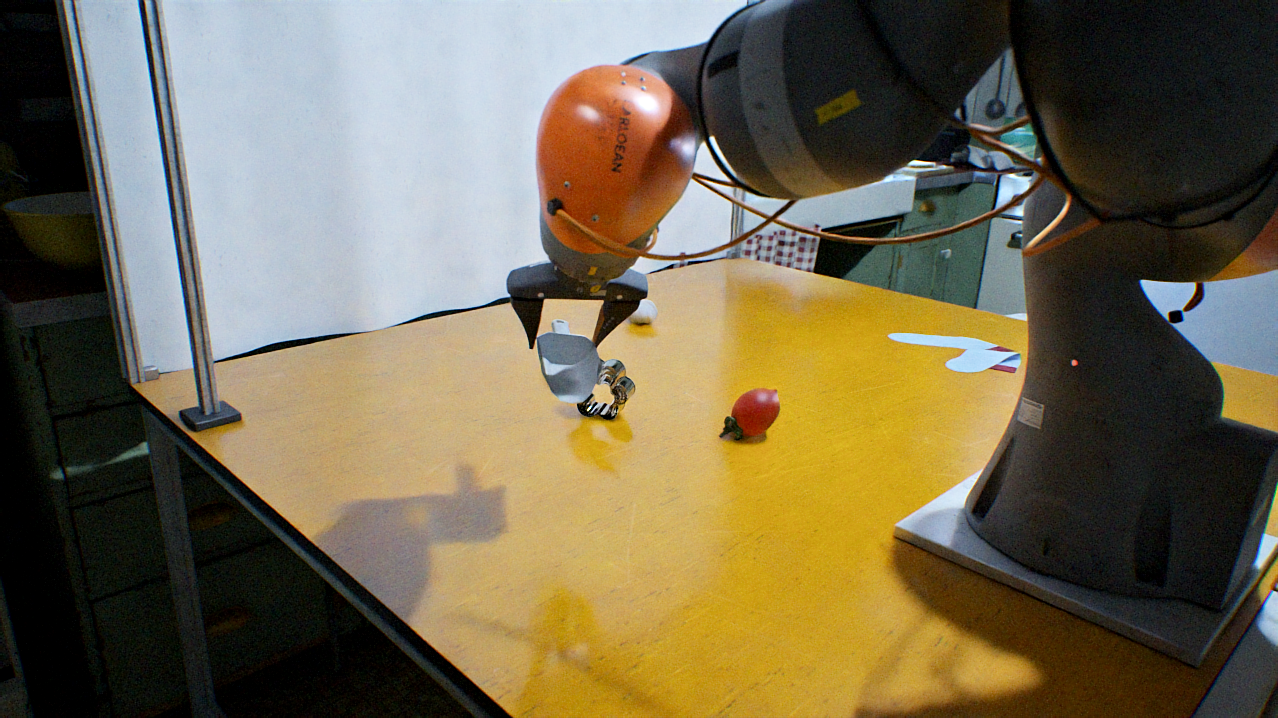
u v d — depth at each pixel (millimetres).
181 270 1116
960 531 926
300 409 1229
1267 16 390
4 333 1445
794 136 551
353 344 1503
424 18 1522
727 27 590
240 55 1340
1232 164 422
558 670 724
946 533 922
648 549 904
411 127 1560
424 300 1673
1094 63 420
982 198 3167
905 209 2902
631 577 855
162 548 1566
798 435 1187
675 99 696
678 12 1934
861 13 512
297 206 1454
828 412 1267
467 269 1707
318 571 936
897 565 888
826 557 898
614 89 655
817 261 3262
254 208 1415
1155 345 809
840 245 3174
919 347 1567
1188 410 800
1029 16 455
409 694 1842
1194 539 808
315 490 1006
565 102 657
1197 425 805
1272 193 656
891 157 550
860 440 1177
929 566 888
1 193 1606
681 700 694
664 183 687
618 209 690
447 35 1552
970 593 845
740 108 565
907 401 1316
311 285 1507
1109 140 429
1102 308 811
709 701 694
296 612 1786
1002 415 1274
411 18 1508
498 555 886
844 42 518
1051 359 847
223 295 1399
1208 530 802
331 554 881
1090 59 421
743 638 770
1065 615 815
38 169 1798
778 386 1363
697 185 2121
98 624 1526
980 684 722
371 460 1083
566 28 1742
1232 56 394
